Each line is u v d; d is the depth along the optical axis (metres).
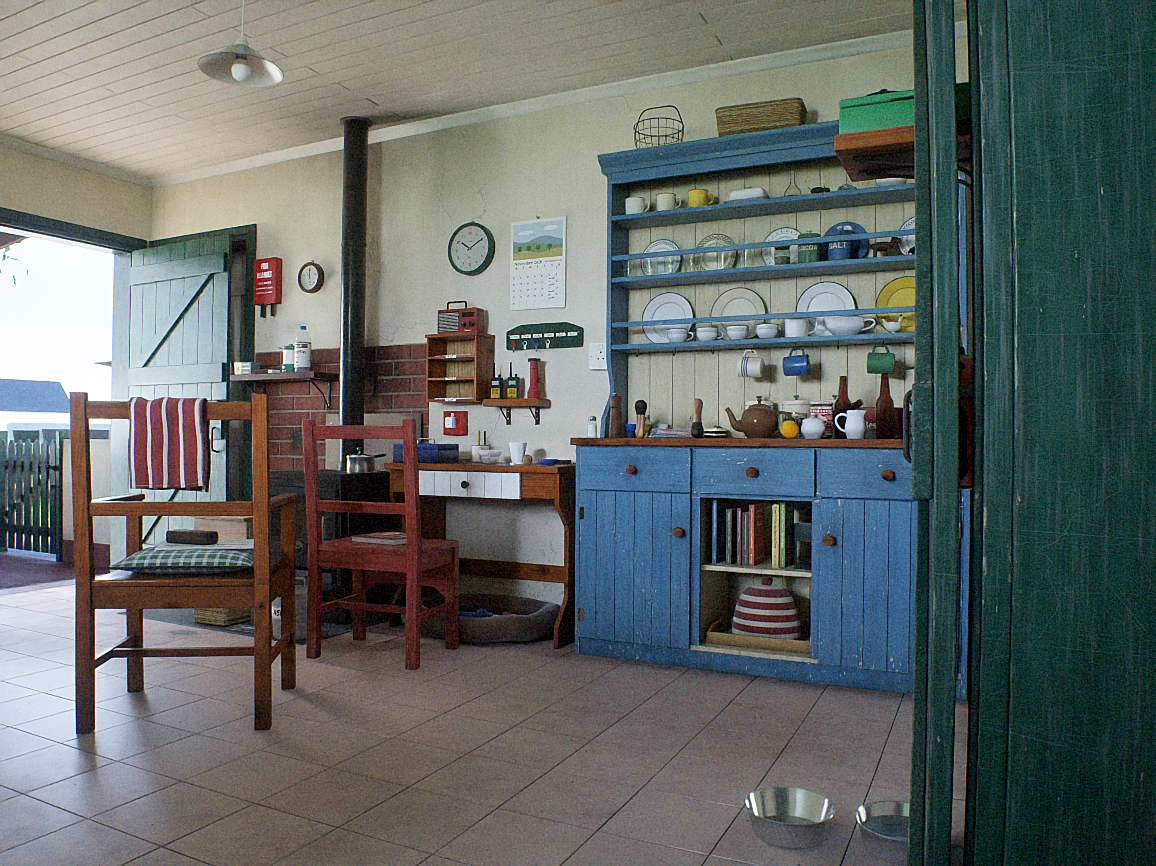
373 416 4.454
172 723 2.523
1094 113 0.702
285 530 2.902
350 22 3.260
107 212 5.025
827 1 3.075
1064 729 0.710
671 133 3.764
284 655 2.900
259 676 2.491
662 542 3.265
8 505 5.985
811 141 3.283
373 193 4.504
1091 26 0.702
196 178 5.106
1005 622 0.741
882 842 1.707
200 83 3.813
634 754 2.337
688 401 3.704
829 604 2.987
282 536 2.901
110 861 1.672
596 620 3.386
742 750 2.367
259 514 2.487
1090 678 0.702
